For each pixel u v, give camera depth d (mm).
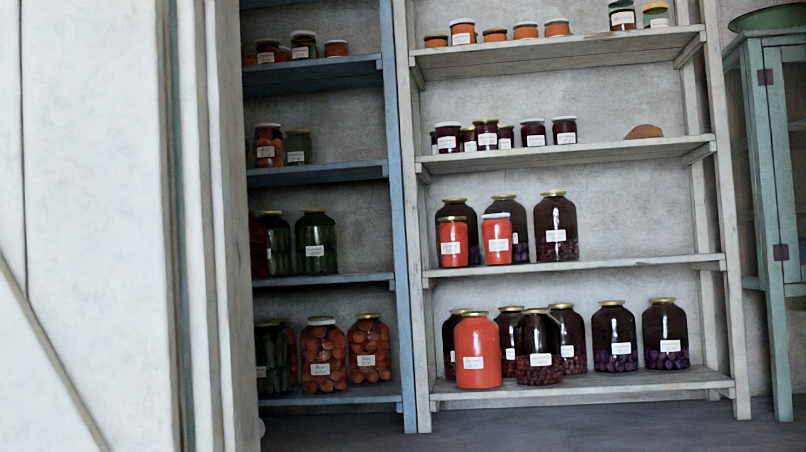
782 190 2111
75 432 680
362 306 2660
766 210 2115
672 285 2528
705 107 2541
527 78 2624
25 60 720
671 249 2534
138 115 714
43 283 707
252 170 2369
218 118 798
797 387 2461
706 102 2542
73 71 718
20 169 715
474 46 2298
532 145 2499
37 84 718
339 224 2684
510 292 2596
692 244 2526
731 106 2324
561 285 2575
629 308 2543
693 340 2511
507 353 2422
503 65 2497
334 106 2706
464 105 2649
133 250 707
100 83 717
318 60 2359
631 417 2287
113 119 715
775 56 2131
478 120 2398
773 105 2125
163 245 708
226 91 827
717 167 2199
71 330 704
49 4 722
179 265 767
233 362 793
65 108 716
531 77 2623
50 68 719
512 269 2252
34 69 719
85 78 717
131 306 705
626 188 2563
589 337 2555
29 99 717
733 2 2545
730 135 2506
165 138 731
